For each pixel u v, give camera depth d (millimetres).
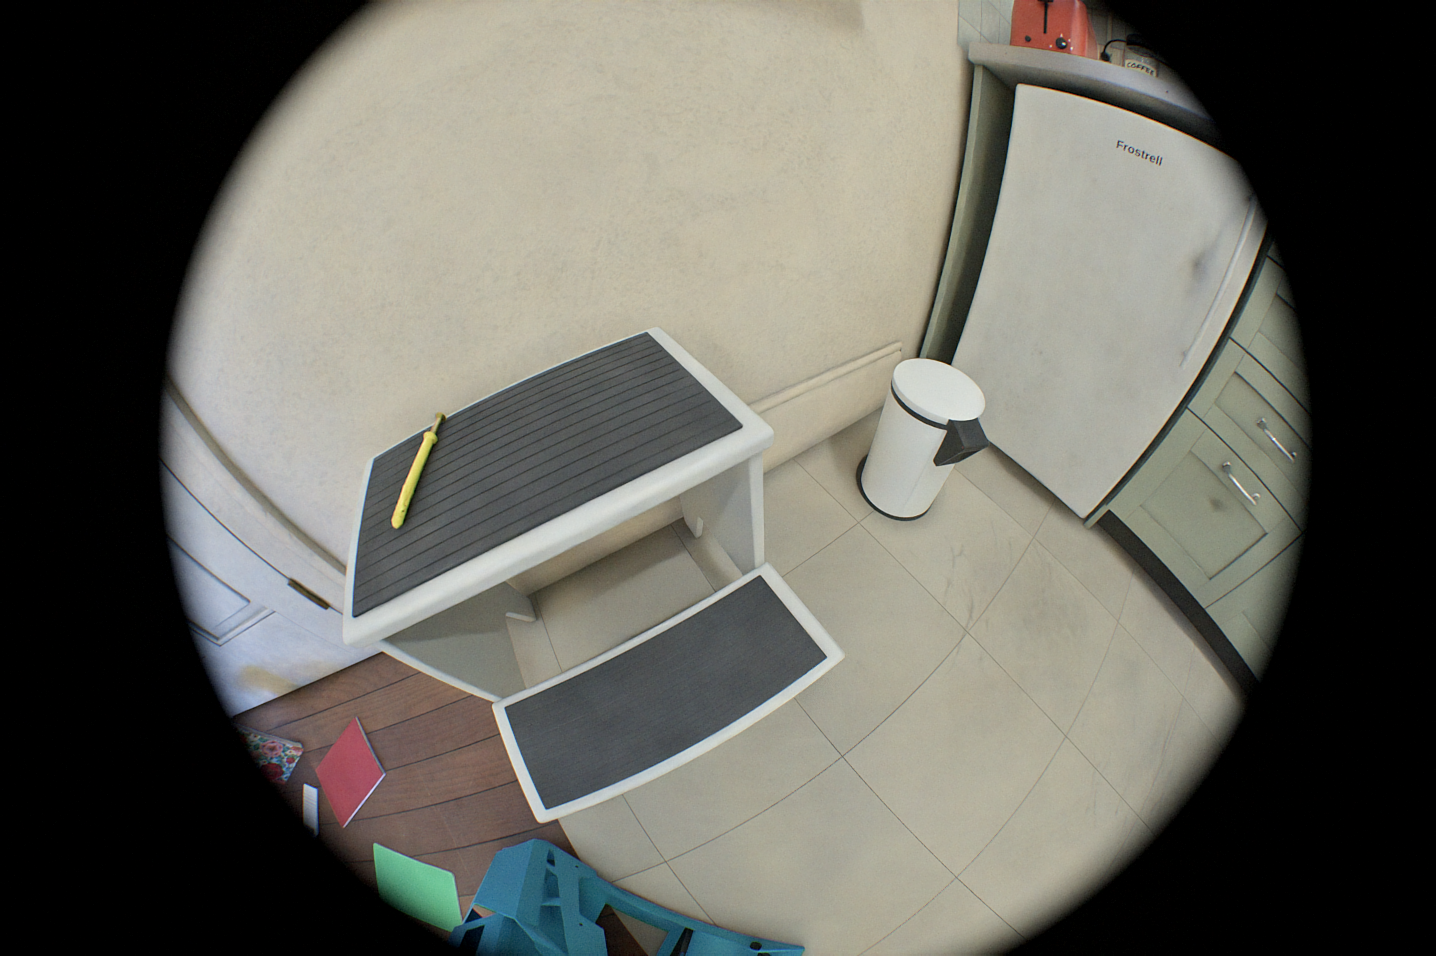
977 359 709
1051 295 490
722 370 557
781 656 330
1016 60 270
